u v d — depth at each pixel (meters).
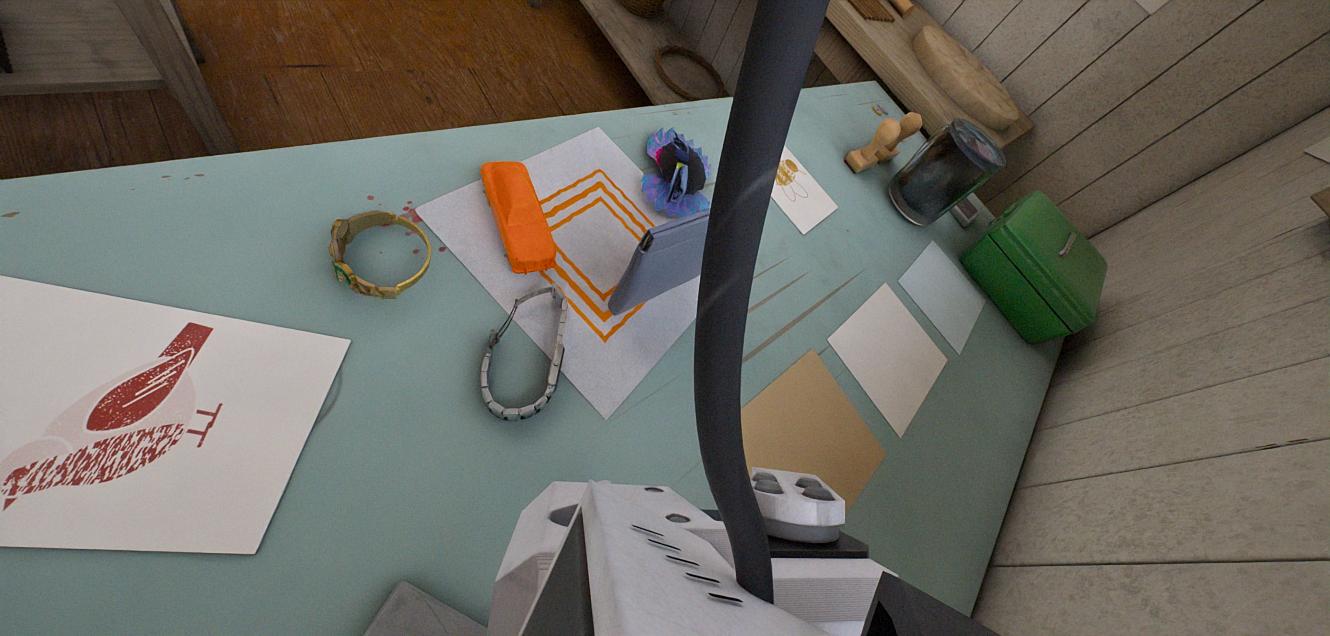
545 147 0.380
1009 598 0.349
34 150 0.846
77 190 0.222
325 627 0.187
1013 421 0.494
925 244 0.610
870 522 0.340
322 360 0.232
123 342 0.201
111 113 0.934
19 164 0.826
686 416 0.314
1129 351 0.544
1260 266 0.514
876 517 0.345
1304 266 0.461
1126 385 0.488
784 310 0.414
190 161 0.251
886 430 0.397
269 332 0.228
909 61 0.879
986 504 0.408
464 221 0.309
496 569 0.223
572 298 0.318
